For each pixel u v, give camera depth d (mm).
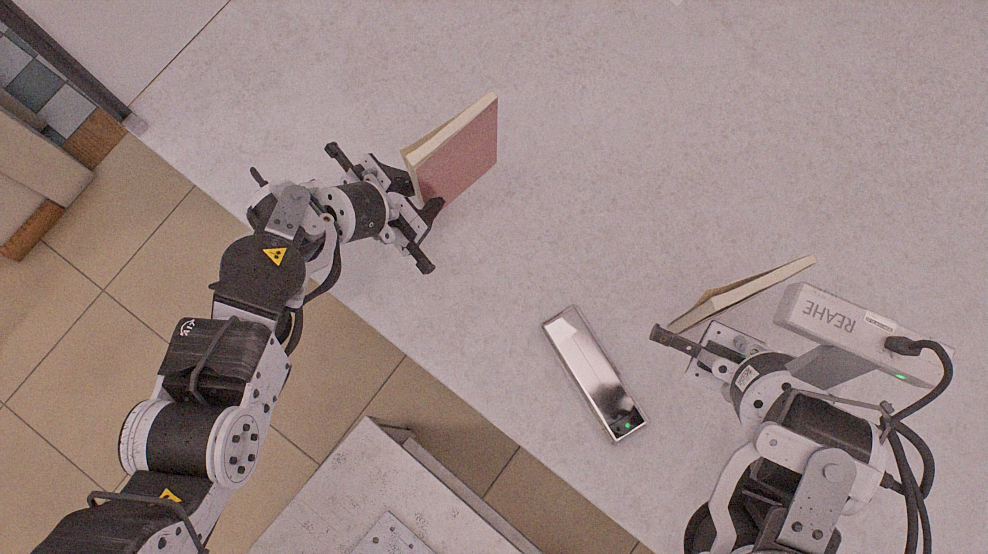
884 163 917
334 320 1612
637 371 861
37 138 1457
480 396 853
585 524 1528
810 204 905
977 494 835
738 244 894
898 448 413
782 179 912
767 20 957
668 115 928
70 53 796
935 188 911
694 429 848
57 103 1711
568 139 920
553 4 958
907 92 938
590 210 901
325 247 658
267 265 609
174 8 883
